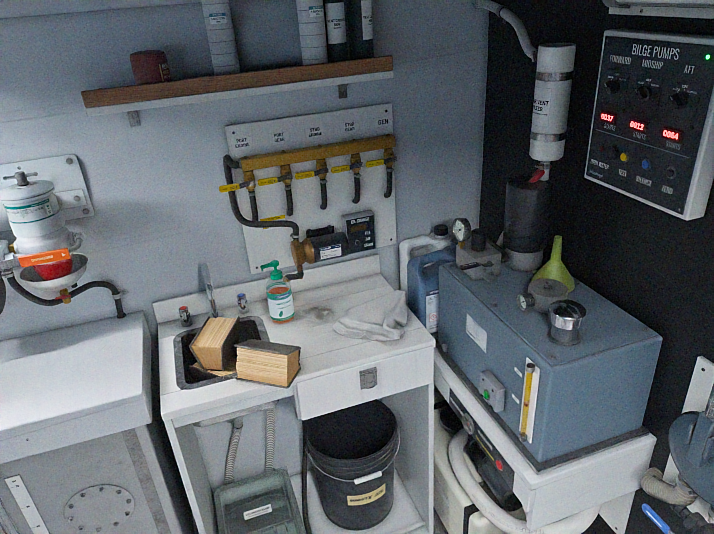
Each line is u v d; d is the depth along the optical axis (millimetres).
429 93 1622
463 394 1465
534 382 1162
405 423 1852
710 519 1170
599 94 1171
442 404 2076
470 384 1480
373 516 1865
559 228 1473
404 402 1812
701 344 1116
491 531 1660
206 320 1552
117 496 1457
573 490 1269
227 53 1301
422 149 1695
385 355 1439
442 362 1590
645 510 1199
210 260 1622
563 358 1125
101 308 1575
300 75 1291
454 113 1677
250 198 1525
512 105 1559
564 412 1175
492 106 1661
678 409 1207
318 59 1312
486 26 1590
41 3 1205
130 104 1199
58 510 1418
